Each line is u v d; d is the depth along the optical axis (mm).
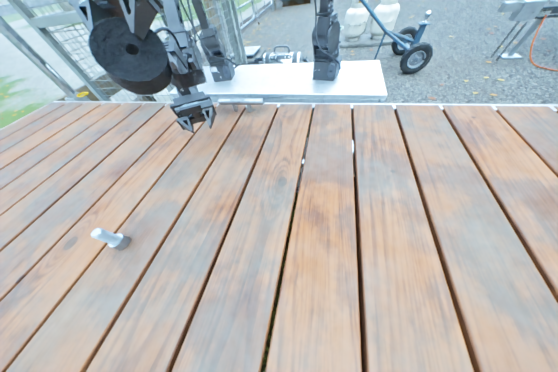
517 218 316
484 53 1885
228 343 257
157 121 696
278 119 604
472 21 2543
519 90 1418
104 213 437
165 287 315
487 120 480
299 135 536
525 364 213
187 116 461
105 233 335
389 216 347
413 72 1764
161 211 419
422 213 343
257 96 747
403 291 271
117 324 289
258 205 398
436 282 273
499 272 272
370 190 389
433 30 2504
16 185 548
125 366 255
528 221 311
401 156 438
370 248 315
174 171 501
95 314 301
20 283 351
